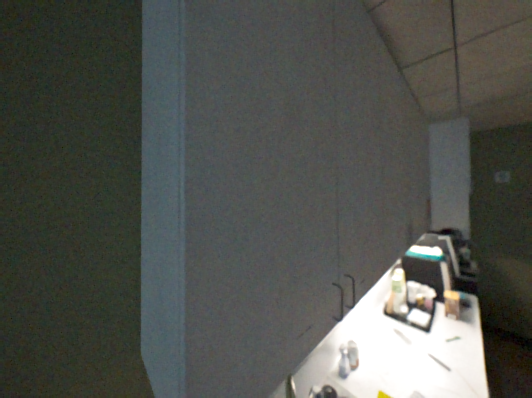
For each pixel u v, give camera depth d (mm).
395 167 1128
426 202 1972
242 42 359
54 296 391
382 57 999
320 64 557
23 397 361
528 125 2347
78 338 413
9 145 357
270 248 396
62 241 401
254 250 367
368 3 840
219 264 314
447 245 1999
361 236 739
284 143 436
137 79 501
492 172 2554
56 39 402
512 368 2054
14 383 354
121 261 468
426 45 1085
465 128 2061
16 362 356
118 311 461
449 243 1987
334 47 622
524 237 2362
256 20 386
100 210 443
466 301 1764
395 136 1147
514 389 1837
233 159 339
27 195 370
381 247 906
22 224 365
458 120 2101
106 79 457
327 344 1089
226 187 327
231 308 328
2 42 355
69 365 403
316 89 538
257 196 375
